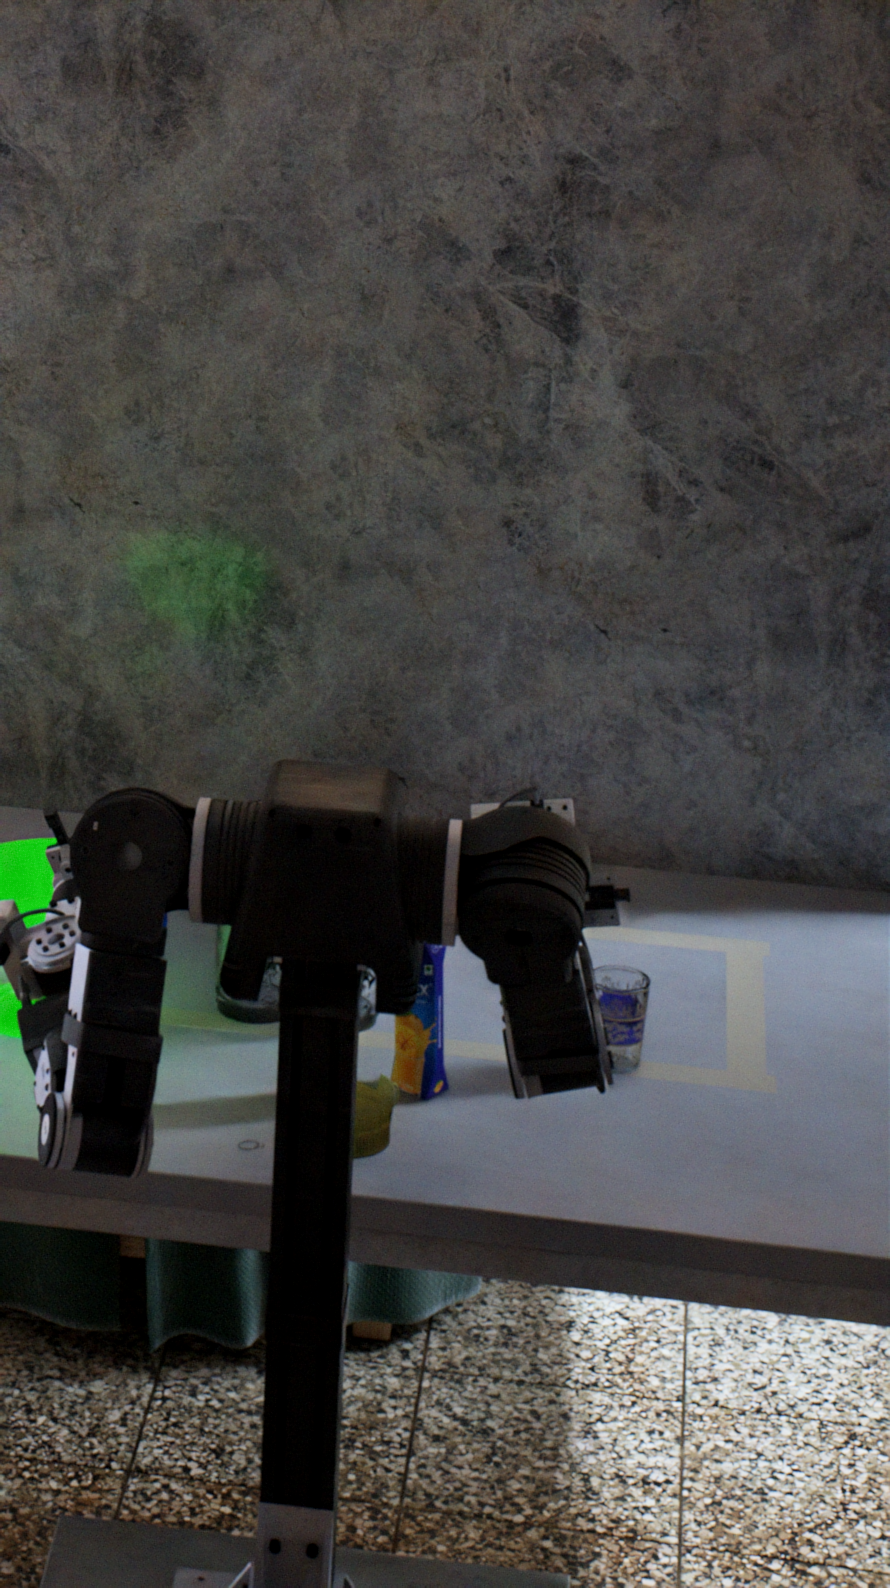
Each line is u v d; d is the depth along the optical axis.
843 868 4.126
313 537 4.162
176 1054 3.661
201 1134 3.495
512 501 4.114
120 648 4.227
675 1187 3.425
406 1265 3.403
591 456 4.089
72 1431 4.408
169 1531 3.351
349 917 2.948
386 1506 4.277
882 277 3.997
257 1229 3.423
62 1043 3.048
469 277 4.076
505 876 2.937
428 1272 4.598
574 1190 3.412
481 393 4.098
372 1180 3.417
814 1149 3.510
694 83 3.993
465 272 4.075
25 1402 4.467
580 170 4.032
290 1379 3.062
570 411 4.084
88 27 4.099
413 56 4.041
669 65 3.994
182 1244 4.513
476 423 4.105
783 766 4.116
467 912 2.944
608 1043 3.132
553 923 2.933
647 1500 4.309
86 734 4.253
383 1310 4.590
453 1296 4.643
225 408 4.152
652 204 4.025
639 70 4.001
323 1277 3.051
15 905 3.248
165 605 4.208
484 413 4.101
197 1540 3.339
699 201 4.016
